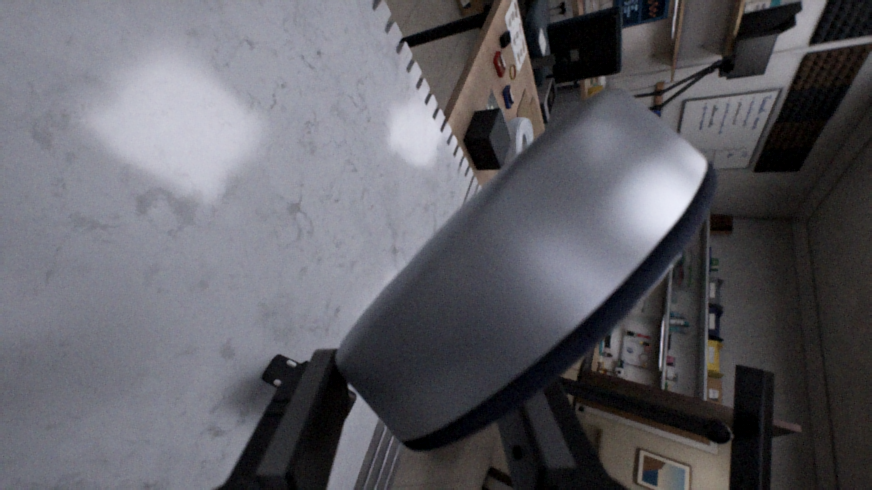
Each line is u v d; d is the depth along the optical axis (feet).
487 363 0.170
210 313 0.991
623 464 13.448
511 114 3.708
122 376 0.832
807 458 8.679
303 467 0.204
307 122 1.209
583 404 7.877
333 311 1.394
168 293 0.898
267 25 1.056
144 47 0.811
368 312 0.202
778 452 8.949
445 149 2.029
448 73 7.096
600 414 14.565
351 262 1.455
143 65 0.812
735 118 9.202
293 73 1.145
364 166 1.469
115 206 0.792
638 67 8.945
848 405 8.029
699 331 11.043
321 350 0.292
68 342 0.747
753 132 9.365
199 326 0.969
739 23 7.156
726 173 10.836
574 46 6.561
